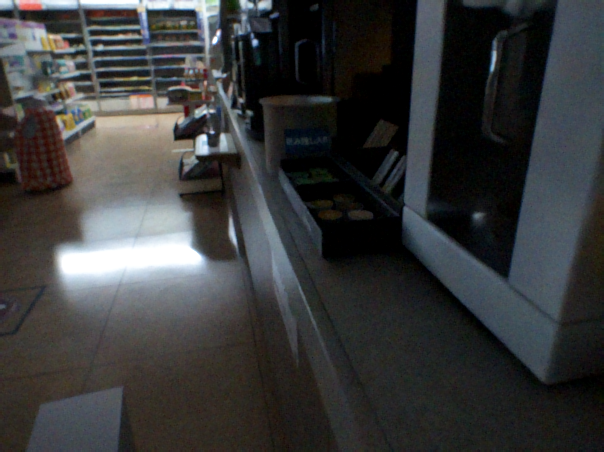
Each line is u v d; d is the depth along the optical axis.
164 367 1.564
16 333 1.771
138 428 1.315
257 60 1.219
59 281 2.162
